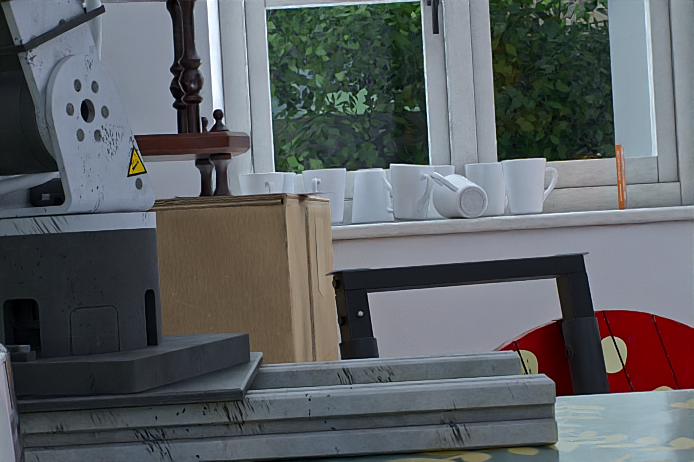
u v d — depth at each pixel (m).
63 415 0.679
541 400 0.680
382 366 0.807
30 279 0.711
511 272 2.098
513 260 2.104
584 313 2.129
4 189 0.747
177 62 2.501
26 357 0.693
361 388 0.689
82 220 0.713
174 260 1.921
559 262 2.133
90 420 0.679
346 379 0.807
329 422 0.685
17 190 0.754
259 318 1.914
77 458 0.679
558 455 0.652
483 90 3.034
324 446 0.679
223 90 3.017
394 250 2.721
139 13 2.712
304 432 0.681
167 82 2.714
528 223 2.695
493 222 2.694
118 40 2.712
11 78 0.715
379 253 2.720
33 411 0.664
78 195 0.713
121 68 2.712
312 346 2.128
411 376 0.807
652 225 2.726
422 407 0.679
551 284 2.724
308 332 2.082
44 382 0.682
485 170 2.910
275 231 1.915
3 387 0.200
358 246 2.720
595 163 3.039
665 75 3.039
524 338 2.143
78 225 0.712
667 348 2.236
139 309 0.732
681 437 0.683
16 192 0.770
